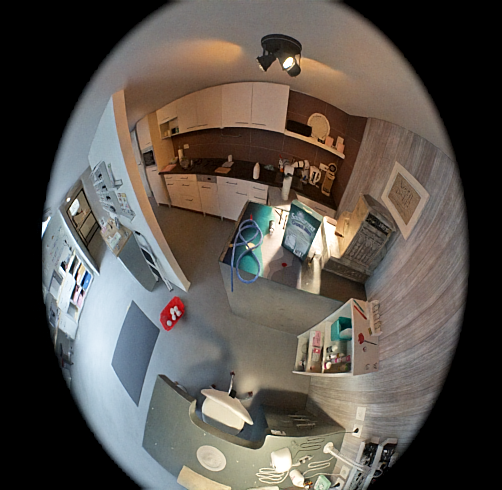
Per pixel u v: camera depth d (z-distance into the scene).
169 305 1.439
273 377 1.186
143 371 0.906
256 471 0.231
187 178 1.932
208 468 0.201
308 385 1.110
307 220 0.664
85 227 1.727
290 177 1.204
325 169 1.743
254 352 1.340
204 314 1.527
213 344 1.342
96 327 0.810
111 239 0.959
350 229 0.640
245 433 0.785
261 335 1.456
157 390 0.436
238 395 1.049
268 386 1.126
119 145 0.332
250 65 0.540
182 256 1.970
